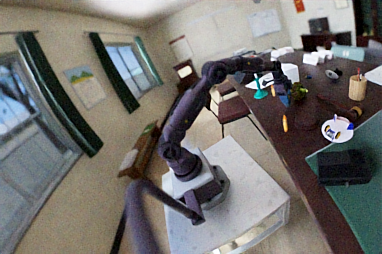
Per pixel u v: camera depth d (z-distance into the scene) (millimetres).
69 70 978
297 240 577
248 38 4316
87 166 976
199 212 331
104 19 1699
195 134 2209
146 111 2576
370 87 443
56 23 726
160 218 1073
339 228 171
